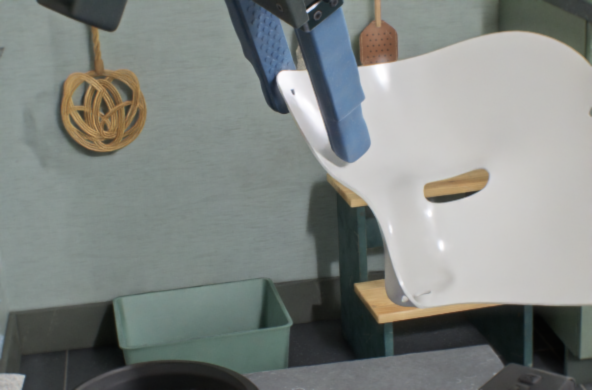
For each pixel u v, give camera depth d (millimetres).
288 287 3046
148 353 2688
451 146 579
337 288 3068
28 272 2944
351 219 2752
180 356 2709
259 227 2997
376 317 2573
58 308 2975
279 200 2981
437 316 3081
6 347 2775
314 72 500
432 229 546
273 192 2971
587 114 548
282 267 3044
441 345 2920
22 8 2726
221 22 2807
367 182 557
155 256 2981
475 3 2886
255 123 2904
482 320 2946
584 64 550
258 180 2955
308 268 3056
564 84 556
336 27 483
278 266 3041
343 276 2903
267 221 2995
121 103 2783
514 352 2763
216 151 2912
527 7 2687
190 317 2996
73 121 2833
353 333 2879
